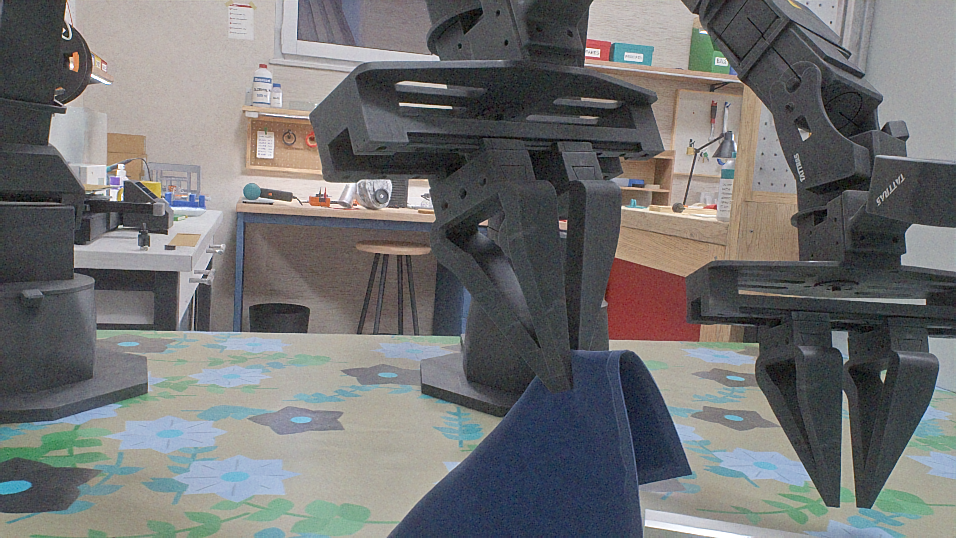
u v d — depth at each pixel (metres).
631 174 4.065
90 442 0.528
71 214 0.645
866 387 0.426
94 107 3.420
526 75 0.293
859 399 0.422
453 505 0.312
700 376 0.833
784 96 0.437
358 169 0.281
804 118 0.435
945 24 0.879
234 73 3.542
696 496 0.509
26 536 0.399
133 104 3.456
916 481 0.568
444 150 0.282
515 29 0.290
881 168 0.350
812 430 0.392
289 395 0.662
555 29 0.295
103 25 3.388
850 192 0.394
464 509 0.309
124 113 3.452
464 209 0.298
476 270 0.304
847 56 0.465
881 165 0.351
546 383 0.305
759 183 1.389
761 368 0.431
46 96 0.601
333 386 0.697
